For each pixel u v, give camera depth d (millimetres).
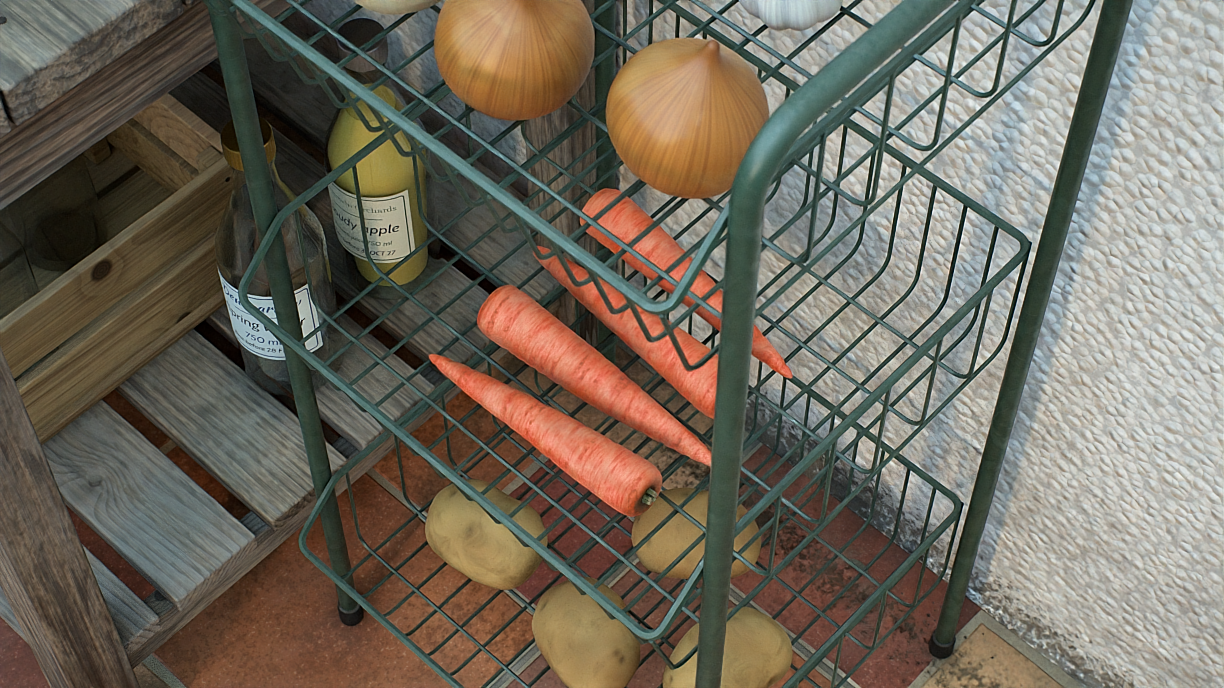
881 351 1459
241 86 1090
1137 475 1333
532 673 1544
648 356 1220
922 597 1467
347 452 1522
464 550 1440
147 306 1501
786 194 1422
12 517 1221
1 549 1244
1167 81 1095
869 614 1573
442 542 1451
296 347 1171
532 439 1190
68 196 1631
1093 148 1169
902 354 1443
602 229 939
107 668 1405
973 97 1216
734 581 1589
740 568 1439
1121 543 1394
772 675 1392
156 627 1431
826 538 1611
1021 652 1555
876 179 925
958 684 1539
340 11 1731
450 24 945
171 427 1516
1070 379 1320
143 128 1584
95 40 1022
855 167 964
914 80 1245
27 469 1205
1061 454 1380
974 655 1553
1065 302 1275
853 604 1578
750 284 844
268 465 1497
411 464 1650
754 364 1601
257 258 1185
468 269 1763
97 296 1450
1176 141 1118
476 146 1707
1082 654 1520
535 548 1097
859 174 1346
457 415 1677
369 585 1587
